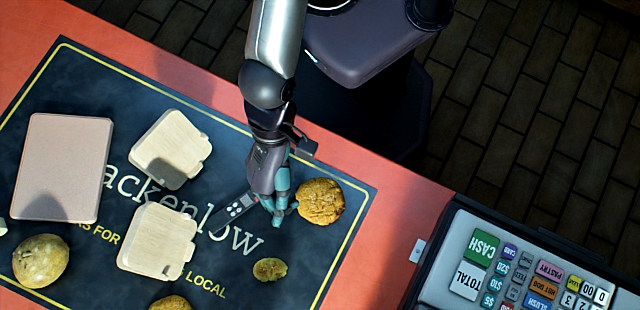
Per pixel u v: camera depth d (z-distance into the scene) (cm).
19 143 111.8
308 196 113.3
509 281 99.9
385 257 113.9
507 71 228.4
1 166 110.4
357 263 113.1
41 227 108.4
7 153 111.1
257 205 113.7
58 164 110.3
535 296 98.9
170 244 105.4
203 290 108.7
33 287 102.6
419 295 99.1
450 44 228.7
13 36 117.1
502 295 99.2
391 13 121.3
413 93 194.5
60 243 104.2
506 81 227.3
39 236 103.5
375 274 112.9
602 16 239.2
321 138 118.6
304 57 193.6
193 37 218.1
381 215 115.9
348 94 192.0
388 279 112.9
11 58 115.9
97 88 116.1
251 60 89.8
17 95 114.0
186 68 119.2
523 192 216.7
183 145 109.1
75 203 108.9
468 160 217.5
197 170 112.6
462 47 228.9
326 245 113.2
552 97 227.6
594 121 227.0
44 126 111.8
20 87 114.7
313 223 113.9
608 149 224.7
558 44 233.8
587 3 239.9
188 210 112.0
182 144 108.9
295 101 189.5
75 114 114.3
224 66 216.6
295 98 189.7
